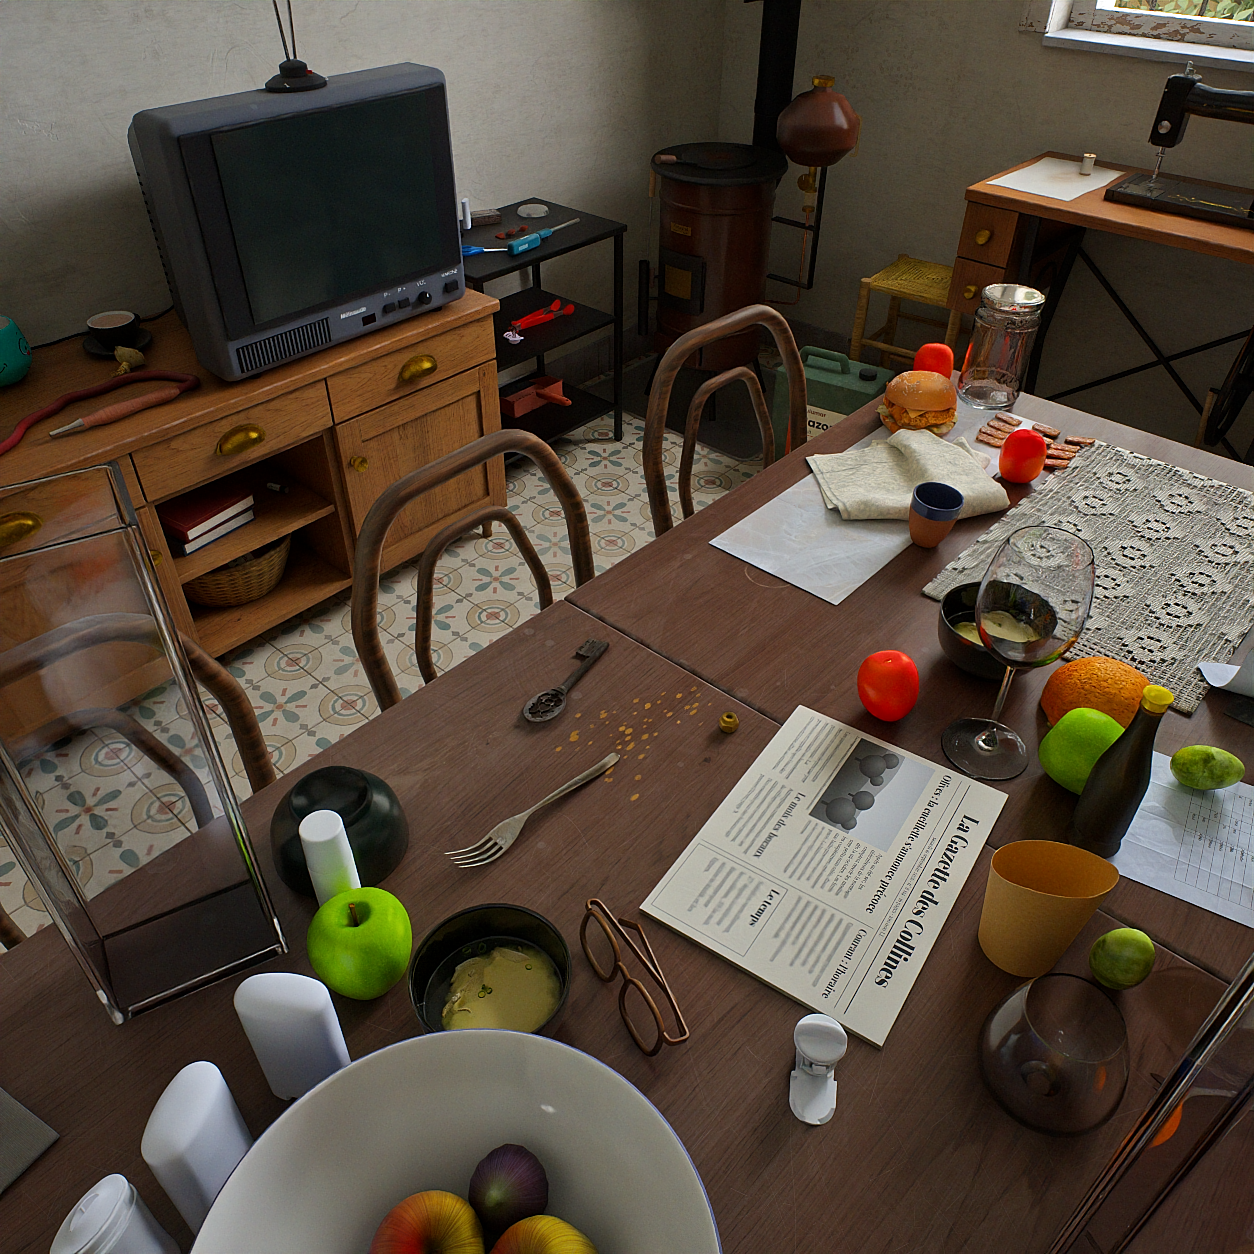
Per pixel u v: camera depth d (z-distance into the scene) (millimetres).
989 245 2392
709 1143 685
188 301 1790
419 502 2318
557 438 2775
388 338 2047
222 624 2148
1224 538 1243
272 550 2146
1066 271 2615
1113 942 750
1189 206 2181
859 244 3116
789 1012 759
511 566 2499
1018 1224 646
